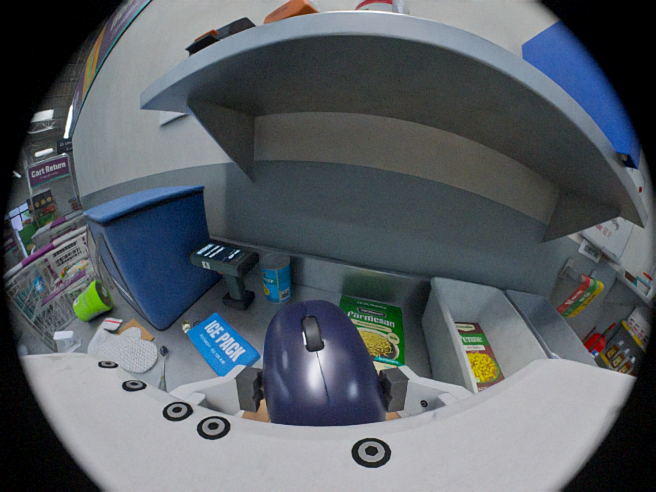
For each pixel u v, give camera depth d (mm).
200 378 216
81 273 357
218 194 435
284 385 56
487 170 264
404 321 403
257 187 403
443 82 104
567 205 180
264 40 75
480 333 300
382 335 330
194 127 340
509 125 120
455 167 285
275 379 58
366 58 99
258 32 70
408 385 59
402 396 59
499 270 359
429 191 325
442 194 320
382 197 356
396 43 70
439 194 322
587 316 287
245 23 110
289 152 347
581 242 216
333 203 386
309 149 336
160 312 262
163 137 365
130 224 181
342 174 351
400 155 305
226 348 266
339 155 332
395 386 60
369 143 307
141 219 202
